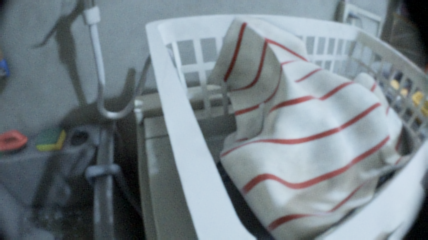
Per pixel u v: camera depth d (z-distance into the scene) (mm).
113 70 515
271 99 277
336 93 247
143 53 511
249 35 291
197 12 479
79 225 604
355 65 721
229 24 300
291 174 205
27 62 408
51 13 362
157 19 466
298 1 507
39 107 500
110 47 475
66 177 557
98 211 377
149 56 462
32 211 601
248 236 65
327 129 214
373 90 279
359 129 226
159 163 357
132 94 574
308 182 210
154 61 170
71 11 382
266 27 307
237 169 216
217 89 352
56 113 533
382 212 62
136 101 463
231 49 316
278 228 160
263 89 303
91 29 356
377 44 325
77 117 565
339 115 243
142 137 439
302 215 152
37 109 501
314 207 186
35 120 519
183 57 547
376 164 212
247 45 302
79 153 515
